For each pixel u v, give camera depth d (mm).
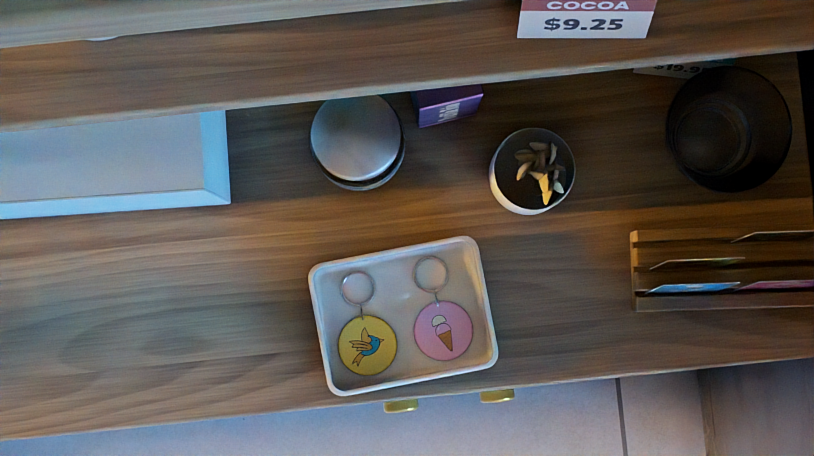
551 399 2083
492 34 857
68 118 855
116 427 1185
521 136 1181
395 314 1185
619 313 1189
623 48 857
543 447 2080
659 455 2079
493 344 1172
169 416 1185
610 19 836
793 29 857
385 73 856
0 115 854
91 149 1044
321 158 1105
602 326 1189
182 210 1193
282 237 1192
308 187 1194
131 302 1189
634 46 857
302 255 1191
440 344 1181
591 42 857
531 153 1114
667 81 1198
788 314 1190
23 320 1188
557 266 1191
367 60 856
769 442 1663
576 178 1194
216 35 857
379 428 2080
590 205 1193
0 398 1186
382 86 856
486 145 1195
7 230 1192
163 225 1192
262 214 1193
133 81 855
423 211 1193
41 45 856
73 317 1189
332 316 1185
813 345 1189
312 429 2080
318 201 1193
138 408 1185
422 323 1181
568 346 1188
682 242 1184
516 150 1190
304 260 1191
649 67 1187
